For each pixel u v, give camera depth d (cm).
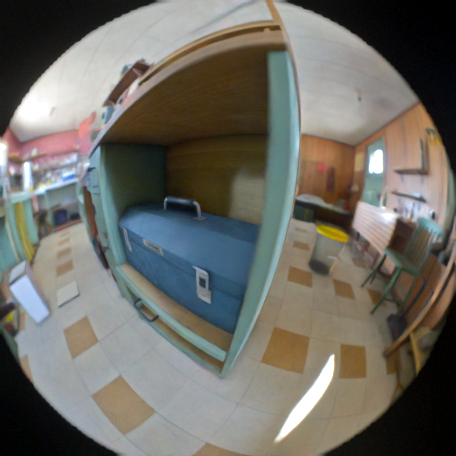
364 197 161.7
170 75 8.2
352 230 203.9
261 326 63.2
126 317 57.8
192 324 28.9
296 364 39.8
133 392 22.5
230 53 5.1
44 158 80.6
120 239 44.0
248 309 14.8
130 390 22.8
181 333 27.0
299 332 56.7
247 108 17.7
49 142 75.0
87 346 31.6
